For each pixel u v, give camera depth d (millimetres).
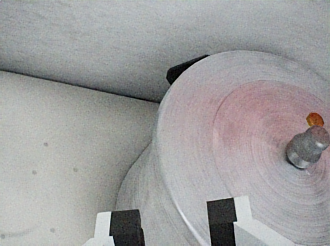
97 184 729
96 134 760
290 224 576
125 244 232
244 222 226
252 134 607
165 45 730
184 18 694
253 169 588
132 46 730
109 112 782
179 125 595
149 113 802
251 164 590
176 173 571
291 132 624
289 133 622
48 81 771
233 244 232
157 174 578
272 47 734
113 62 753
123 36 716
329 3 675
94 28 704
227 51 740
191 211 558
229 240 231
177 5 677
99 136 760
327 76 779
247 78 645
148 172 639
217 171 576
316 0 672
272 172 593
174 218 564
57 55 741
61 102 764
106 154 752
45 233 678
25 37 714
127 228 233
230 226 229
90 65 757
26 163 709
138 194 654
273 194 583
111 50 735
